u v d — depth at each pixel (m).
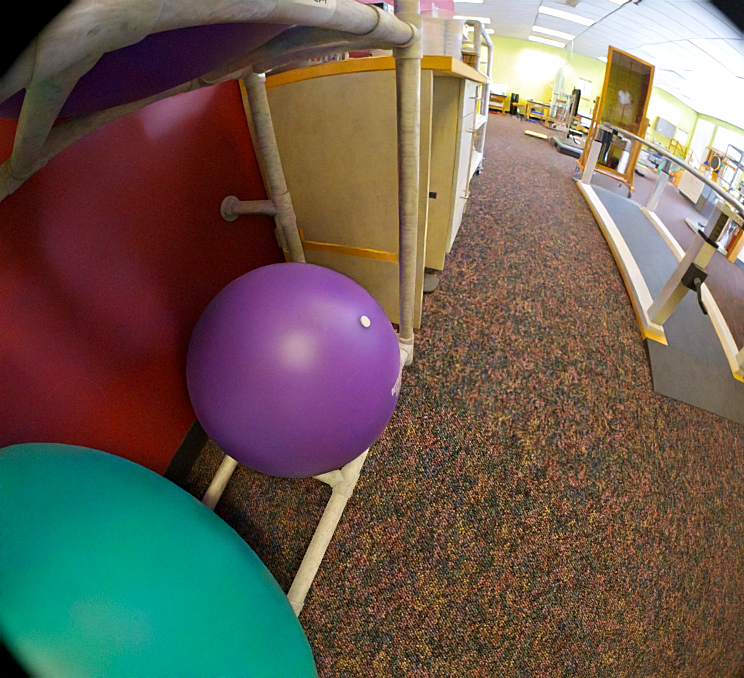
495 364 0.995
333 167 0.662
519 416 0.872
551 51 4.760
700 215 2.811
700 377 0.873
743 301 1.319
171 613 0.135
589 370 0.963
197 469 0.778
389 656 0.471
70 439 0.358
